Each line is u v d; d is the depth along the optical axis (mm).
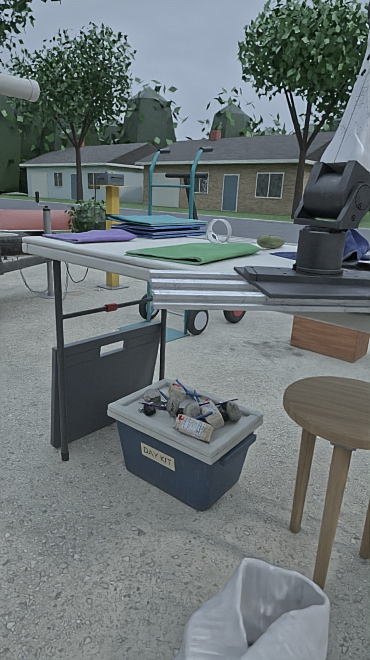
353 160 544
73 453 1489
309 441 1086
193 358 2408
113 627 902
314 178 588
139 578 1019
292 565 1075
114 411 1327
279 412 1844
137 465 1357
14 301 3433
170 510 1243
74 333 2732
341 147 567
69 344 1383
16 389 1940
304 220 593
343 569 1071
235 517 1227
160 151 2723
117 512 1225
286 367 2342
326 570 987
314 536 1172
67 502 1255
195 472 1188
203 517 1222
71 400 1471
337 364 2419
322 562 979
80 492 1299
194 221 1439
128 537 1138
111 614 929
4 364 2206
